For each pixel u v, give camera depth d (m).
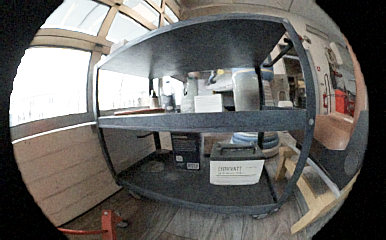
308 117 0.161
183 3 1.805
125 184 0.435
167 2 1.076
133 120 0.325
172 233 0.269
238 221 0.305
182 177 0.548
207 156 0.776
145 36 0.267
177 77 1.475
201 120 0.254
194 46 0.358
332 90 1.153
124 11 0.444
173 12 1.273
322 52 0.993
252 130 0.220
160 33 0.251
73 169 0.292
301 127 0.175
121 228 0.235
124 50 0.306
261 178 0.433
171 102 0.676
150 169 0.609
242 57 0.448
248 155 0.421
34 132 0.113
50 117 0.214
